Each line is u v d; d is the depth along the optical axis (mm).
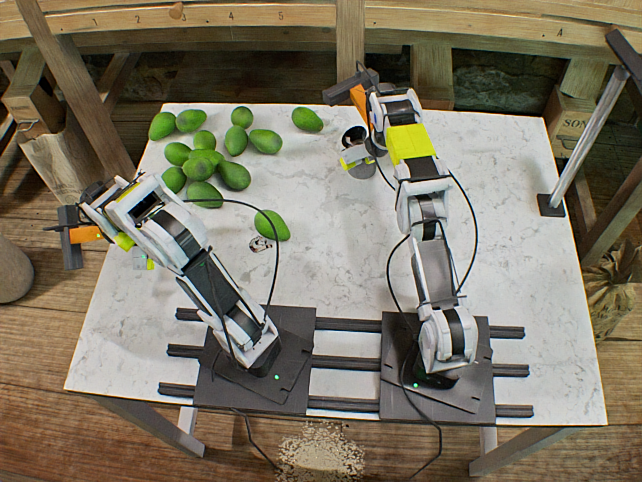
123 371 901
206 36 1602
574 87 1491
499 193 1102
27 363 1847
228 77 2089
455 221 1063
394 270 1003
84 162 1911
